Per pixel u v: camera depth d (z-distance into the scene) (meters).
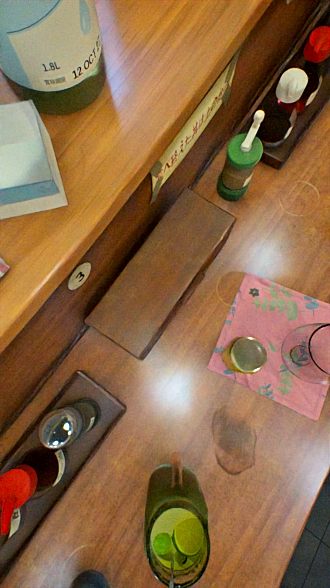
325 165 0.584
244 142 0.477
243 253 0.547
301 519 0.454
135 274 0.452
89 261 0.384
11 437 0.480
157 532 0.351
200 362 0.503
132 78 0.347
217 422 0.482
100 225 0.322
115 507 0.458
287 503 0.458
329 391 0.492
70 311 0.424
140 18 0.363
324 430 0.479
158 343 0.511
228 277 0.537
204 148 0.523
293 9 0.531
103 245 0.392
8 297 0.292
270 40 0.515
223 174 0.538
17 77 0.301
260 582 0.439
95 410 0.459
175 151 0.415
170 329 0.516
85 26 0.283
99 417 0.470
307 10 0.601
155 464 0.469
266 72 0.592
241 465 0.469
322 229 0.555
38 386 0.485
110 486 0.464
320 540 1.169
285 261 0.543
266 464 0.469
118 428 0.481
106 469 0.469
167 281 0.449
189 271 0.453
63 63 0.289
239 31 0.363
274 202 0.569
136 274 0.452
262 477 0.465
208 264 0.504
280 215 0.563
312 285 0.532
